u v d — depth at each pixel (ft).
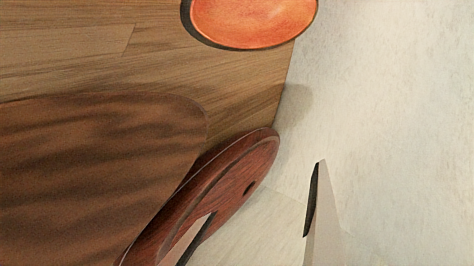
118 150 0.701
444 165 0.897
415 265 0.916
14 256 0.676
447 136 0.900
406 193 0.945
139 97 0.644
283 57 1.185
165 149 0.743
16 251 0.677
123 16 0.727
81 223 0.704
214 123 0.969
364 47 1.087
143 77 0.780
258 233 1.034
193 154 0.773
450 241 0.878
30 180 0.661
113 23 0.719
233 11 0.907
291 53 1.232
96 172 0.700
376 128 1.019
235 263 0.969
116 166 0.711
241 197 0.887
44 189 0.676
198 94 0.896
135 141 0.708
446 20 0.942
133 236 0.731
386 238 0.961
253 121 1.115
